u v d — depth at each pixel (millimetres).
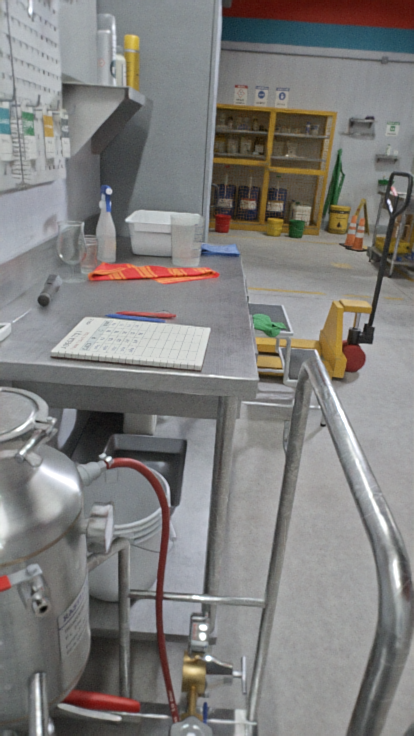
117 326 1072
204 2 1811
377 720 376
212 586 1147
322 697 1290
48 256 1461
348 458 470
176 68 1899
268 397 2839
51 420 536
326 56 8164
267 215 8506
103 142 1902
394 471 2246
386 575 356
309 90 8393
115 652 1367
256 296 4781
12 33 1085
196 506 1637
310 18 7981
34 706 569
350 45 8111
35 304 1212
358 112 8501
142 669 1328
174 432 2049
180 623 1233
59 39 1467
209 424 2126
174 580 1354
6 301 1189
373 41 8078
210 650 1243
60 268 1558
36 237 1398
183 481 1754
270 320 2487
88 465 693
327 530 1865
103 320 1102
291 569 1679
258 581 1624
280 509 838
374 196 9043
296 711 1254
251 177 8636
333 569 1691
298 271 5908
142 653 1369
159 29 1850
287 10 7948
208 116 1964
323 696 1293
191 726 618
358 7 7900
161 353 950
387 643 348
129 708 832
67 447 1873
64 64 1527
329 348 3168
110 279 1466
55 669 615
